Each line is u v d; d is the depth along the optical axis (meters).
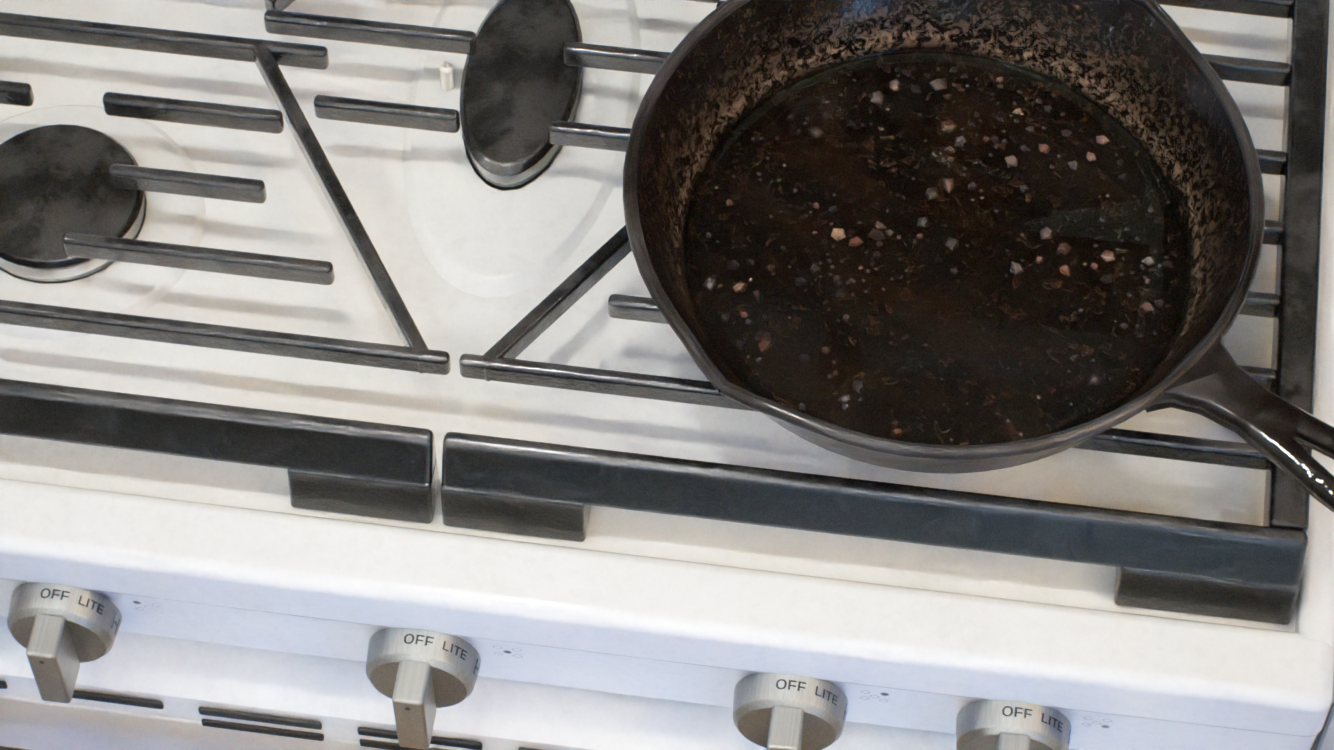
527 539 1.449
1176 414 1.484
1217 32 1.599
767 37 1.495
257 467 1.467
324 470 1.435
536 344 1.502
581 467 1.419
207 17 1.601
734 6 1.475
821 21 1.505
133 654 1.512
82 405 1.433
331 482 1.438
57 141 1.534
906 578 1.439
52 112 1.565
